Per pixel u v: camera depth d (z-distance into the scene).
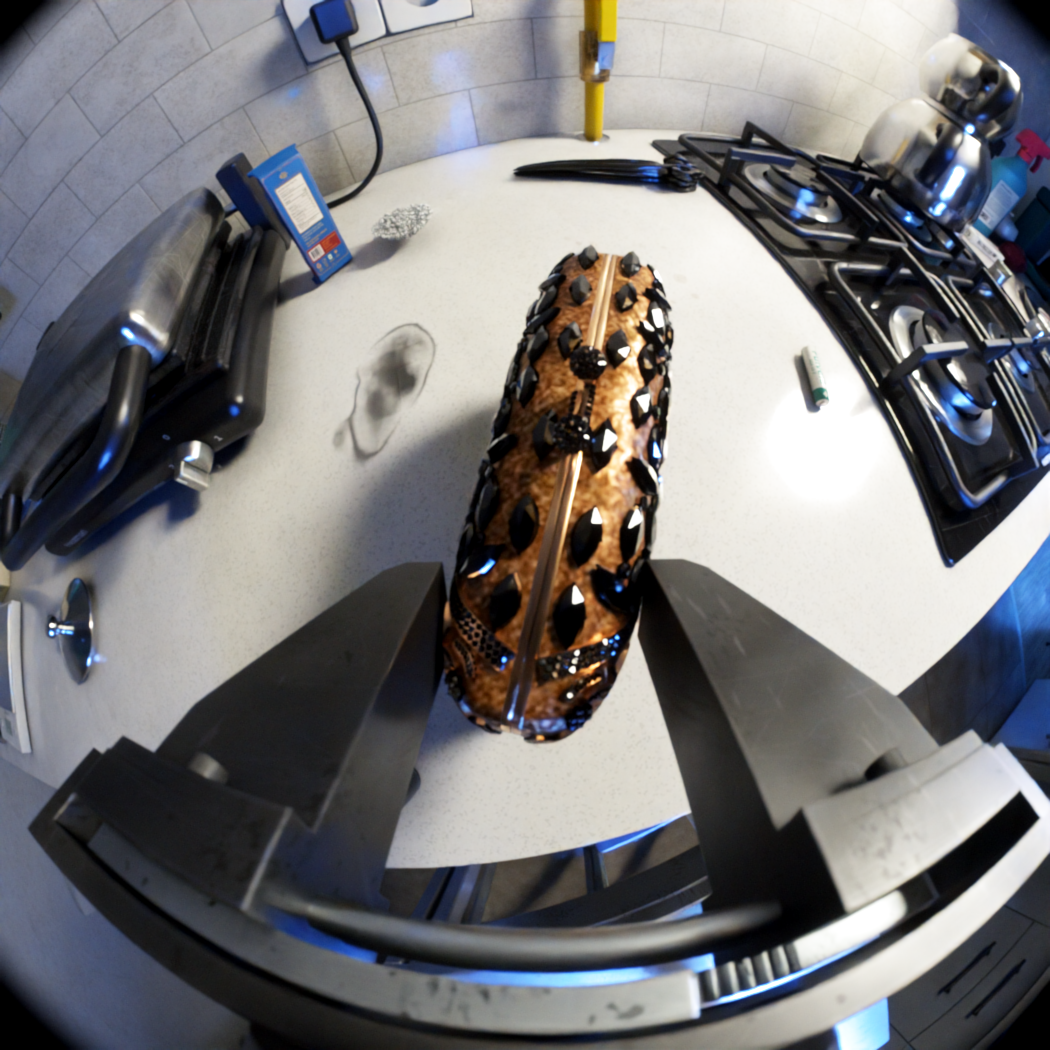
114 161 0.120
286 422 0.210
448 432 0.196
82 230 0.154
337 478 0.195
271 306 0.213
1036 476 0.146
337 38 0.128
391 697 0.058
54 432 0.115
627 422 0.092
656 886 0.149
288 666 0.057
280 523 0.191
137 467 0.165
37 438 0.108
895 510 0.164
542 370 0.098
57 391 0.102
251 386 0.179
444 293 0.227
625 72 0.227
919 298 0.203
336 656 0.060
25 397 0.113
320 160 0.259
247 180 0.175
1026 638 0.744
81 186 0.112
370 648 0.063
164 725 0.160
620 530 0.086
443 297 0.226
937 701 0.792
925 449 0.165
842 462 0.175
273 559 0.185
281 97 0.171
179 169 0.180
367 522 0.186
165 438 0.154
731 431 0.185
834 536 0.164
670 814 0.136
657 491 0.094
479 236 0.244
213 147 0.182
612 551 0.084
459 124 0.271
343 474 0.195
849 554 0.161
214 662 0.171
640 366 0.096
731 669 0.054
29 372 0.128
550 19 0.162
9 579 0.216
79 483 0.102
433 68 0.199
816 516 0.168
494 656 0.078
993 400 0.145
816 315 0.205
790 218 0.232
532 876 0.813
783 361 0.195
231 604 0.180
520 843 0.138
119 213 0.174
